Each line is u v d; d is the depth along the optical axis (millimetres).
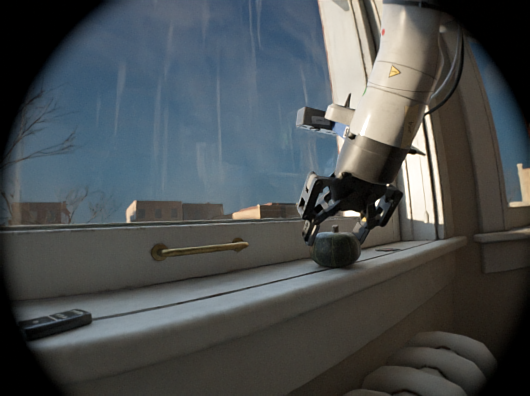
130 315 172
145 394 165
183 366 185
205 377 195
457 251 690
